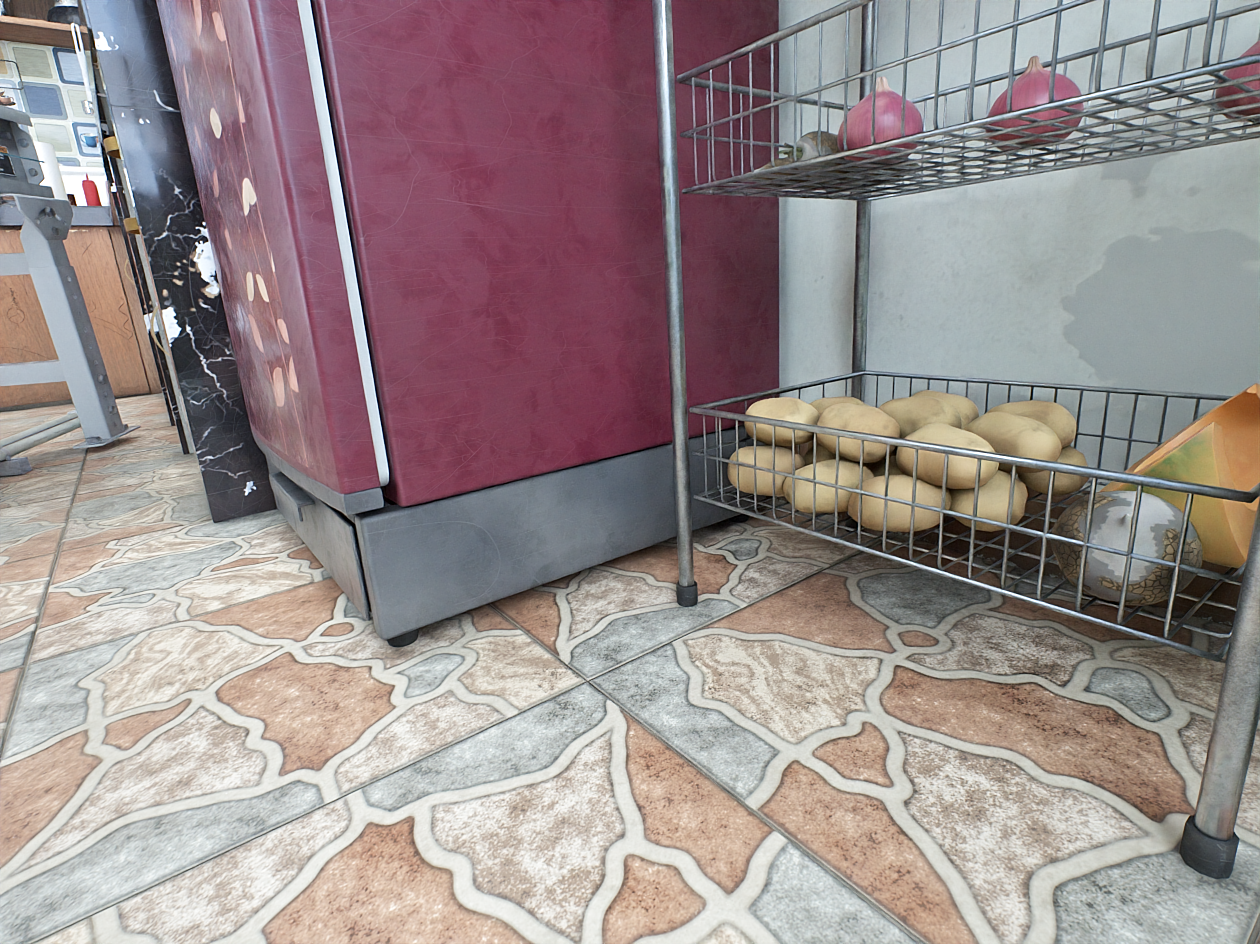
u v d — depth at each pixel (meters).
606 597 0.706
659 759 0.460
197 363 0.991
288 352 0.580
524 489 0.667
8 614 0.760
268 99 0.478
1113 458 0.619
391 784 0.452
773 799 0.418
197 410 1.002
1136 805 0.395
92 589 0.816
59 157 3.015
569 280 0.651
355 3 0.498
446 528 0.623
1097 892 0.343
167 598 0.775
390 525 0.590
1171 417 0.577
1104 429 0.595
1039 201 0.625
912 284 0.741
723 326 0.788
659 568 0.770
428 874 0.380
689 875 0.368
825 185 0.591
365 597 0.617
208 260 0.977
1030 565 0.701
